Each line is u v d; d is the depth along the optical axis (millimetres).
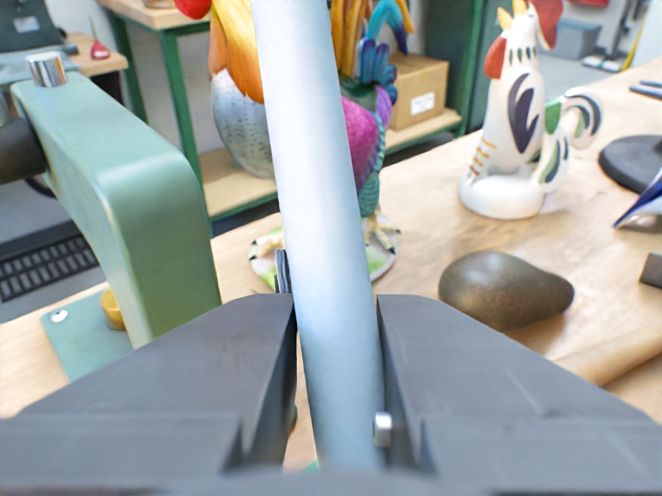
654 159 592
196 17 299
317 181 106
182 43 2082
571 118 754
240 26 295
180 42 2075
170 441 53
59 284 1873
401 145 2438
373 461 100
